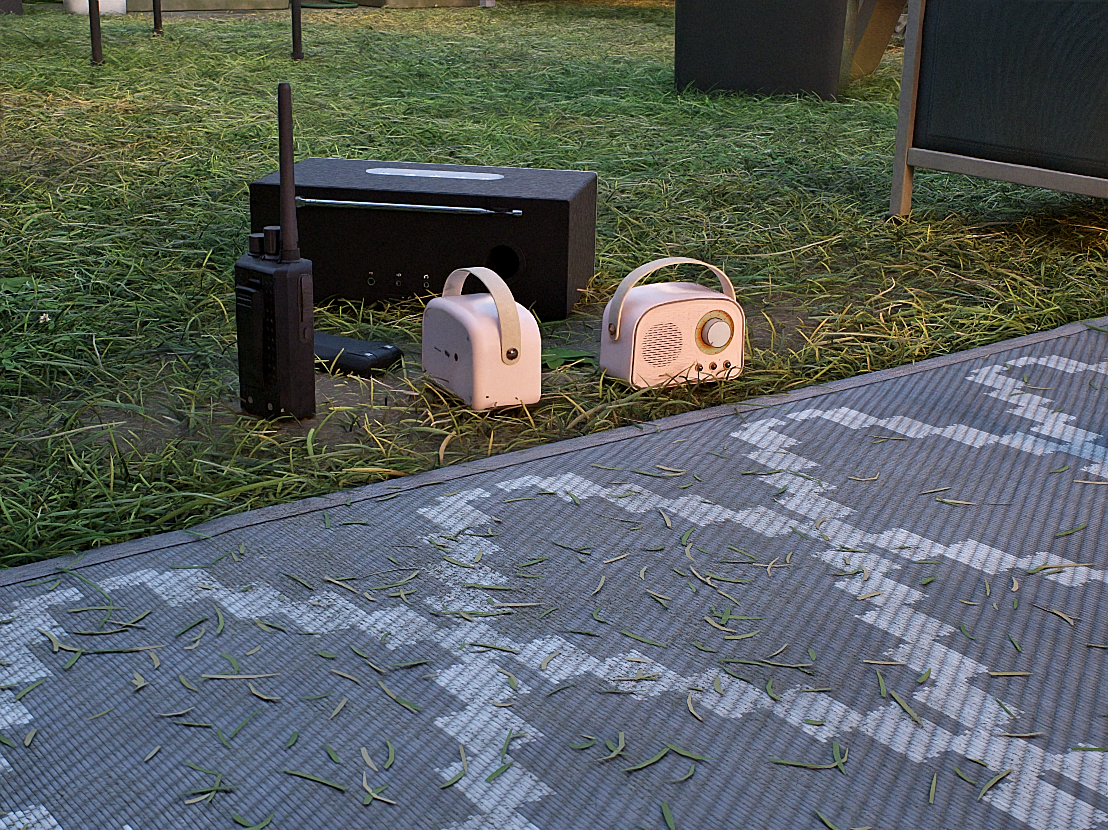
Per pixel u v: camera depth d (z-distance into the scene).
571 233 1.362
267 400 1.095
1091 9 1.623
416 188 1.377
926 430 1.103
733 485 0.984
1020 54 1.702
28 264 1.514
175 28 4.493
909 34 1.811
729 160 2.319
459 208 1.351
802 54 3.037
